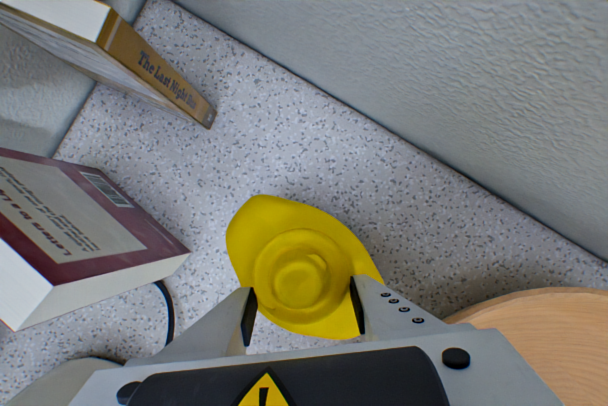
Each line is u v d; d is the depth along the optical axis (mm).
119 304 345
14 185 214
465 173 340
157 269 289
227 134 343
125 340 344
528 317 298
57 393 273
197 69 344
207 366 99
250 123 342
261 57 343
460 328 117
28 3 172
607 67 137
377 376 66
